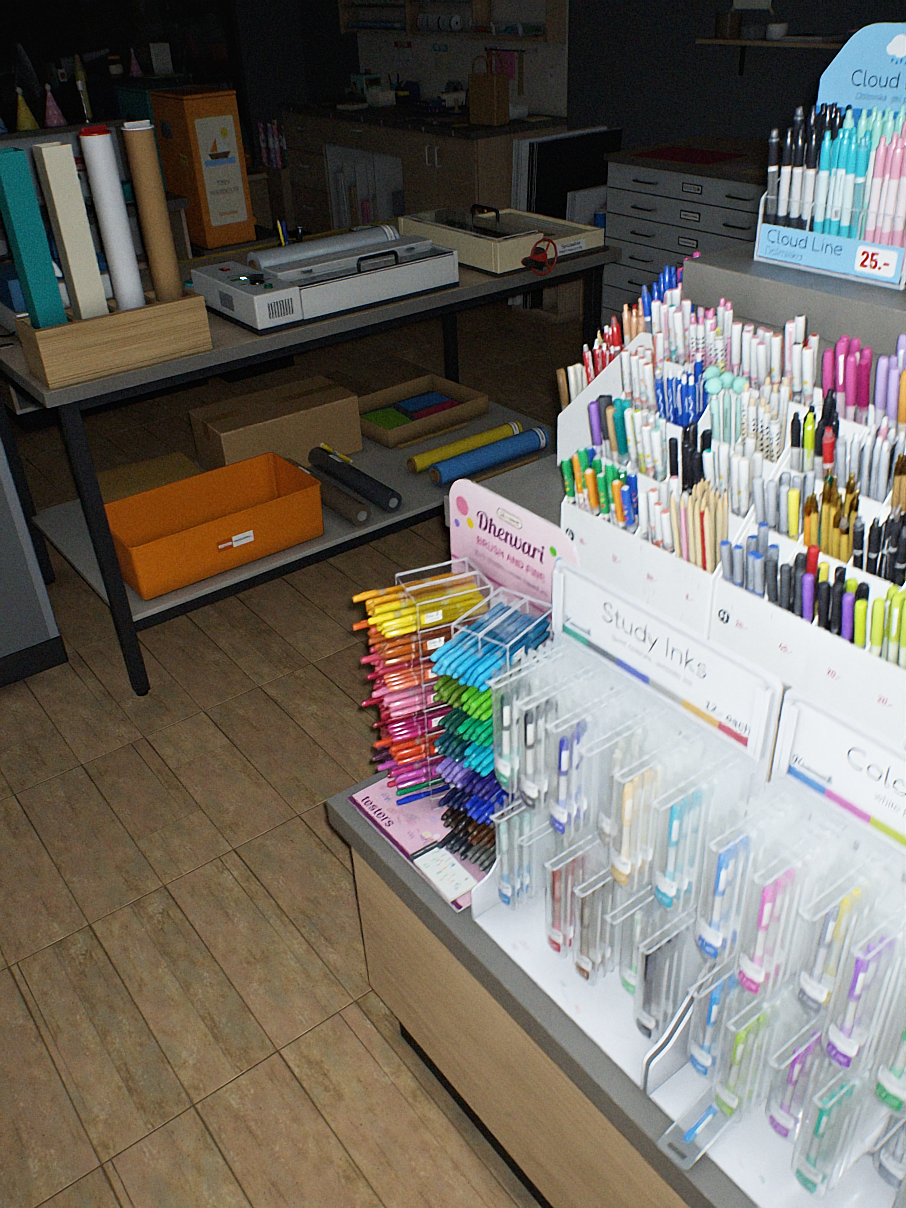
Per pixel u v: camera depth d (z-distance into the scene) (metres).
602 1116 1.267
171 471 3.233
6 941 2.111
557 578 1.192
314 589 3.243
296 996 1.970
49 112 4.424
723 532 1.110
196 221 4.540
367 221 6.571
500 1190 1.645
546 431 3.442
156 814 2.409
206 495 3.055
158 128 4.512
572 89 5.573
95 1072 1.851
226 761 2.559
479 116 5.529
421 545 3.456
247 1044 1.886
